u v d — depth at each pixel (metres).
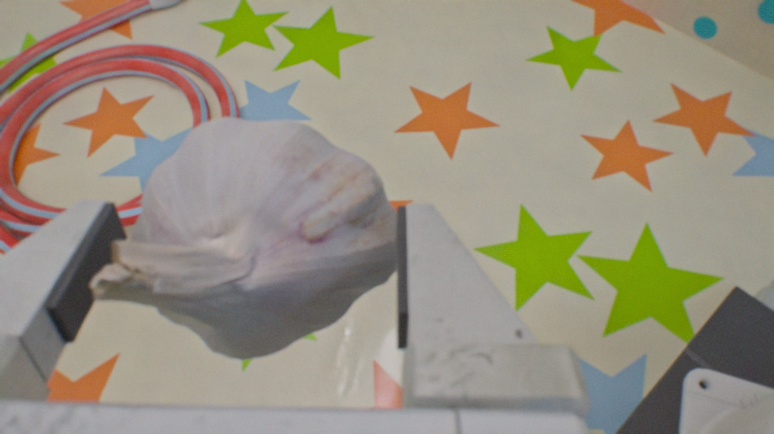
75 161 0.430
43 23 0.513
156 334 0.356
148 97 0.461
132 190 0.414
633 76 0.456
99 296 0.094
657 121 0.431
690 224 0.385
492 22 0.494
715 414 0.271
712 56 0.465
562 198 0.399
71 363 0.349
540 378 0.087
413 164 0.418
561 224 0.388
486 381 0.086
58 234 0.115
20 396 0.094
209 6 0.517
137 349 0.352
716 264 0.369
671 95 0.444
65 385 0.342
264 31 0.497
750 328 0.298
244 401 0.333
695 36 0.473
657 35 0.479
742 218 0.386
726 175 0.404
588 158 0.416
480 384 0.086
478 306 0.100
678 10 0.471
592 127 0.430
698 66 0.459
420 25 0.495
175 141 0.437
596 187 0.402
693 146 0.418
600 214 0.391
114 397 0.337
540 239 0.382
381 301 0.363
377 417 0.073
